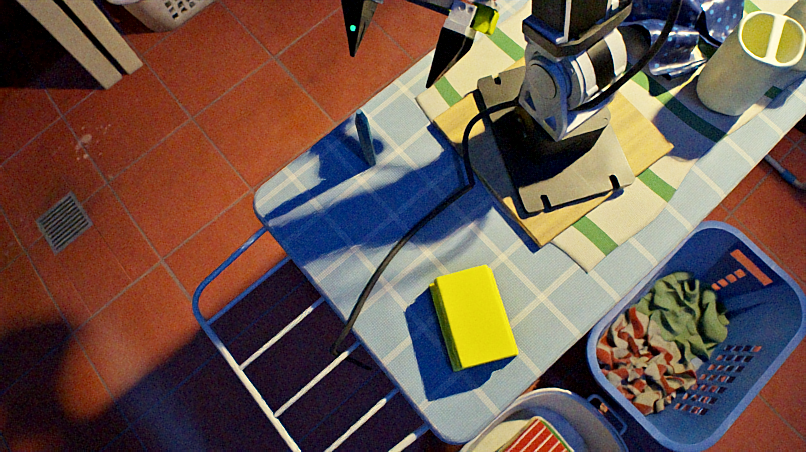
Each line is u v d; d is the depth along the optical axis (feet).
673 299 4.657
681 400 4.288
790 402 4.351
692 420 3.927
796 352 4.466
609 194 1.964
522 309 1.898
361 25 1.817
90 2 4.808
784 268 4.686
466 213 2.019
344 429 4.556
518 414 4.482
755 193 4.911
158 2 5.415
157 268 5.105
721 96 1.956
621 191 2.000
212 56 5.783
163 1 5.461
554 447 4.067
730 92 1.914
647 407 4.270
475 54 2.217
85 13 4.854
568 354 4.609
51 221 5.344
